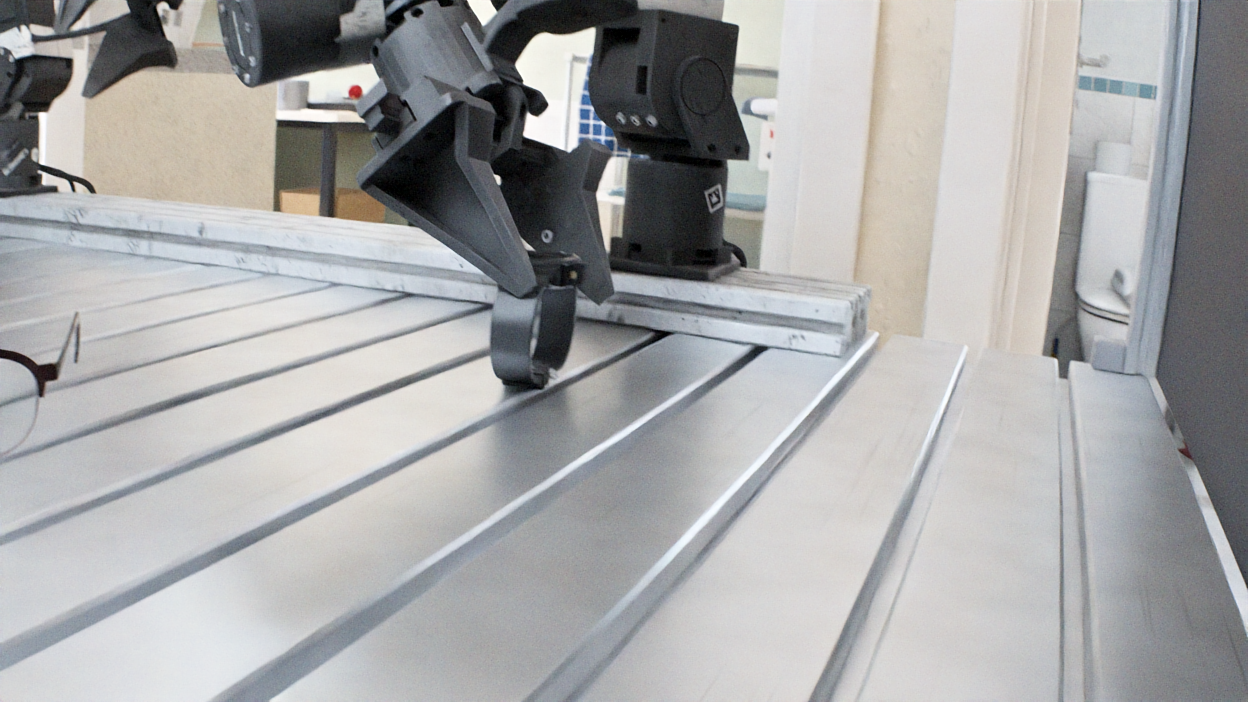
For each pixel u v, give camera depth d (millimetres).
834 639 276
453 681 241
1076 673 287
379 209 4151
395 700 230
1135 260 3256
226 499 333
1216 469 401
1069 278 3509
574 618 278
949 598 305
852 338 639
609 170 4075
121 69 778
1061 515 382
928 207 934
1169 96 597
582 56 3409
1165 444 484
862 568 323
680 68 608
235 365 493
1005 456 448
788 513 365
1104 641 280
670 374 544
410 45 505
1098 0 3320
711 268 654
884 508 376
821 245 956
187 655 237
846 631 283
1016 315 1028
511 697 237
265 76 496
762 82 3843
